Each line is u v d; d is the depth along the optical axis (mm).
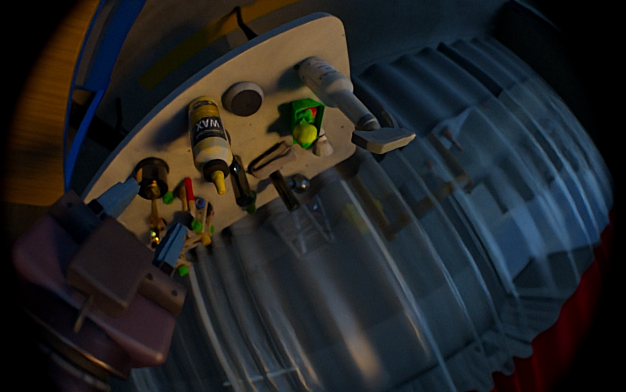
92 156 777
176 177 463
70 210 58
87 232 64
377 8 804
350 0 730
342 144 686
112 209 90
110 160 317
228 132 396
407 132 280
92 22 102
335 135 625
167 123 330
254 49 290
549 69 756
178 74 758
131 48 505
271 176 621
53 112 142
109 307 51
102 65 406
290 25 285
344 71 414
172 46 619
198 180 517
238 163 468
